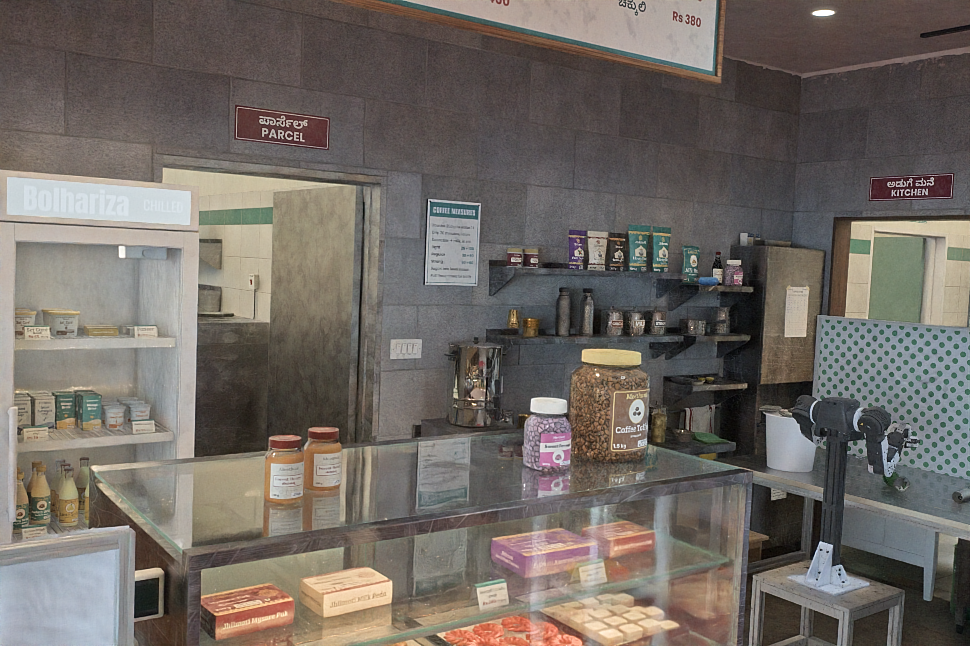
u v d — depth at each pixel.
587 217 4.896
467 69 4.390
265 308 5.427
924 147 5.183
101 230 2.899
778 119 5.736
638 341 4.883
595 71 4.849
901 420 4.726
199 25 3.651
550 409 2.038
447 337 4.441
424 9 1.620
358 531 1.541
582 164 4.847
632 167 5.055
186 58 3.632
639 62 1.916
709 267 5.477
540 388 4.800
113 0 3.462
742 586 2.138
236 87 3.756
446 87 4.331
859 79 5.507
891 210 5.347
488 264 4.548
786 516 5.630
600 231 4.957
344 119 4.042
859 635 4.532
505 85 4.524
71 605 1.164
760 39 5.015
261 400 5.308
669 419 5.379
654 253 5.045
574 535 2.132
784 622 4.657
